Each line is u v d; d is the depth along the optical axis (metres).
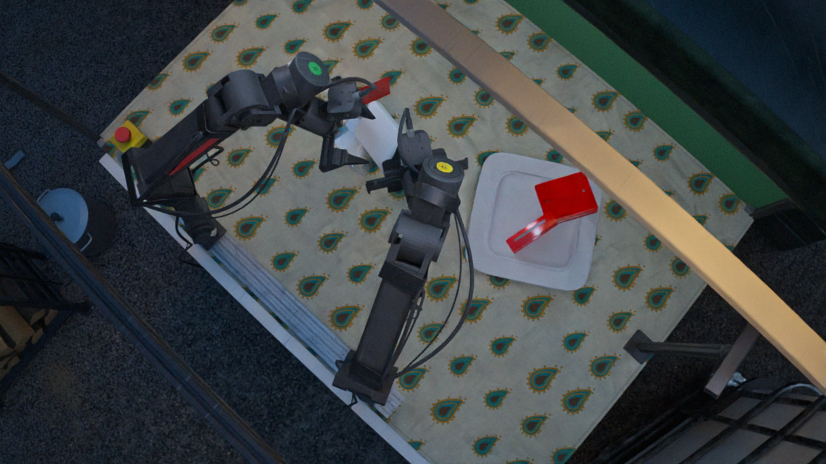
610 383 1.259
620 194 0.518
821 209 0.229
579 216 1.286
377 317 0.781
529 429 1.246
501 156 1.319
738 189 1.301
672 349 1.073
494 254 1.283
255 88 0.772
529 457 1.236
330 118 0.871
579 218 1.295
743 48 0.220
